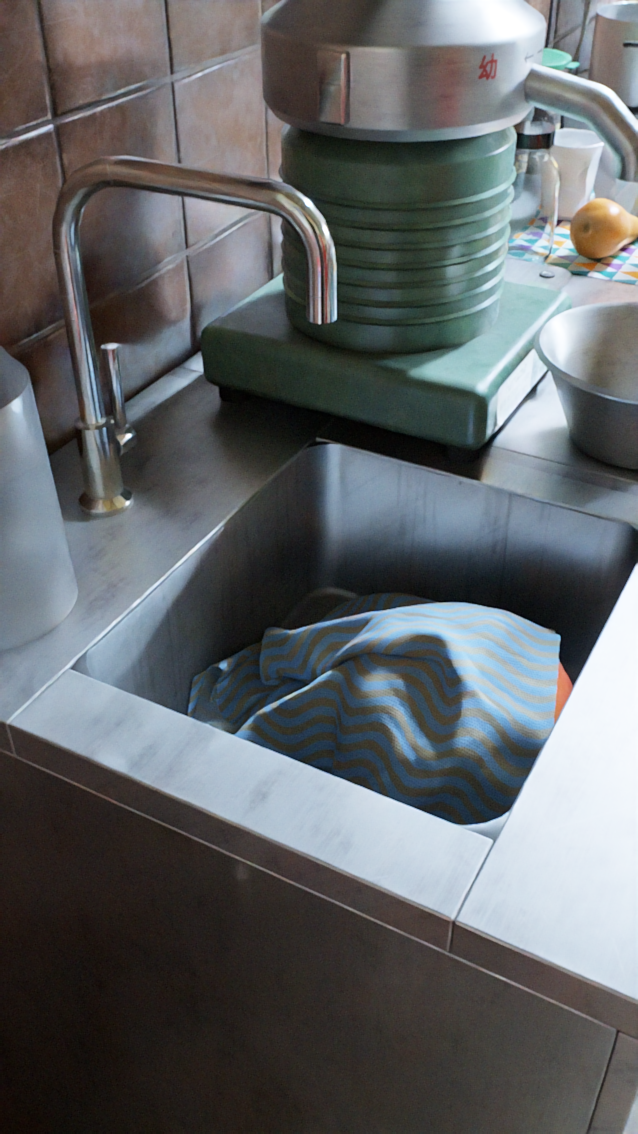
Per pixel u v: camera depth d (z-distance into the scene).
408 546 0.958
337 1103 0.730
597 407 0.849
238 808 0.609
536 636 0.796
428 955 0.577
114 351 0.805
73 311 0.752
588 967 0.527
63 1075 0.974
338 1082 0.712
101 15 0.828
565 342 0.939
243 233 1.098
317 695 0.806
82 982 0.832
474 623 0.791
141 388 1.018
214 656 0.890
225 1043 0.765
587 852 0.582
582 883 0.566
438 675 0.775
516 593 0.927
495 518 0.894
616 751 0.641
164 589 0.786
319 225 0.624
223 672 0.880
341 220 0.847
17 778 0.697
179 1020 0.782
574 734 0.653
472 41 0.756
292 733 0.824
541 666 0.772
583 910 0.553
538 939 0.539
